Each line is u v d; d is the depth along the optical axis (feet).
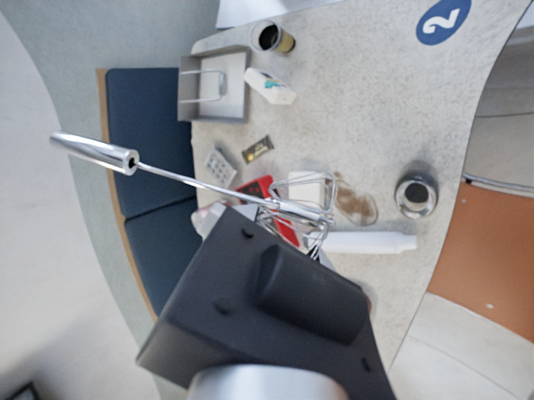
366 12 1.102
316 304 0.253
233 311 0.221
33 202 2.117
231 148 2.061
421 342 3.754
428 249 1.269
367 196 1.463
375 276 1.554
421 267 1.319
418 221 1.282
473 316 3.120
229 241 0.316
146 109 2.909
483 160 2.581
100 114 2.498
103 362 3.016
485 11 0.864
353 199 1.526
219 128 2.086
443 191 1.142
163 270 3.633
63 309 2.497
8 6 1.889
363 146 1.395
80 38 2.176
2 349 2.246
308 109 1.546
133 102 2.727
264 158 1.878
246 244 0.333
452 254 1.941
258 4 1.787
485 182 1.680
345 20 1.188
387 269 1.484
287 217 0.567
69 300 2.529
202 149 2.300
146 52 2.801
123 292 3.187
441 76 0.988
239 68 1.755
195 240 4.056
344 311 0.262
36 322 2.348
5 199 1.985
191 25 3.240
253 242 0.348
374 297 1.593
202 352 0.182
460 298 1.977
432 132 1.103
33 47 1.969
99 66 2.360
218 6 3.525
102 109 2.502
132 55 2.651
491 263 1.765
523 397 3.144
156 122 3.085
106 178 2.796
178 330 0.172
